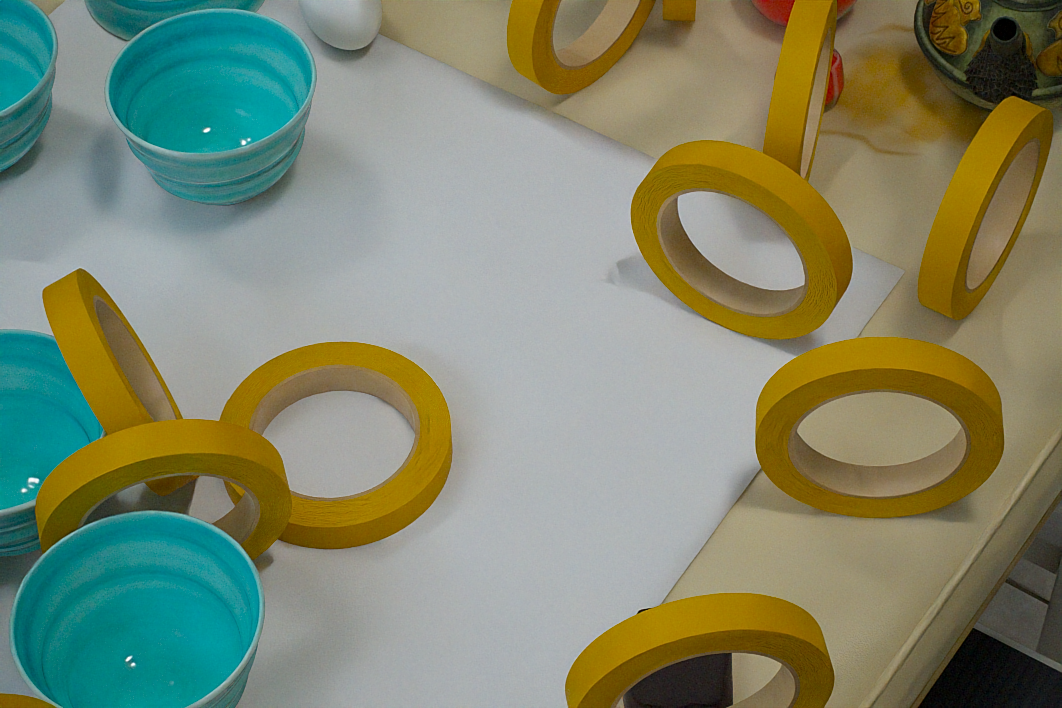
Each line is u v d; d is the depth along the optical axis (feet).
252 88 4.039
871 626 3.451
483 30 4.272
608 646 3.073
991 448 3.419
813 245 3.553
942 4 4.022
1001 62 3.850
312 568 3.524
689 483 3.612
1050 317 3.818
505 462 3.643
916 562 3.521
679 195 3.635
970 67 3.962
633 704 3.330
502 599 3.483
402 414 3.707
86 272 3.554
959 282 3.644
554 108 4.142
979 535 3.577
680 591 3.493
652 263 3.789
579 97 4.159
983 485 3.612
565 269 3.894
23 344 3.541
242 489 3.547
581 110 4.138
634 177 4.025
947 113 4.109
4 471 3.611
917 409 3.702
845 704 3.383
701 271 3.788
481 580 3.505
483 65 4.214
